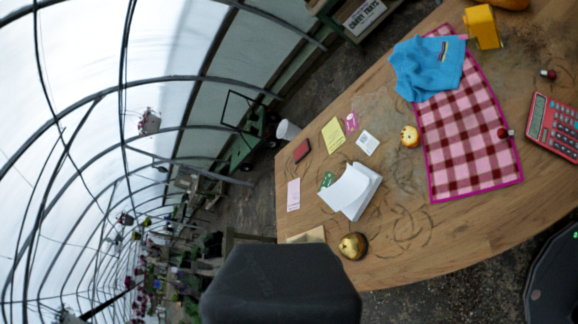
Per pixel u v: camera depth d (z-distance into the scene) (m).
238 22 2.136
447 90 0.416
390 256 0.440
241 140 3.744
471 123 0.347
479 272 0.672
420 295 0.915
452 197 0.353
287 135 2.611
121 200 3.903
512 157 0.246
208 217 5.827
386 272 0.430
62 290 1.811
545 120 0.174
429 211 0.396
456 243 0.313
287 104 3.398
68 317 0.517
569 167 0.121
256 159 3.804
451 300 0.735
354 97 0.741
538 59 0.183
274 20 2.249
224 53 2.501
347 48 2.400
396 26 1.729
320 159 0.809
